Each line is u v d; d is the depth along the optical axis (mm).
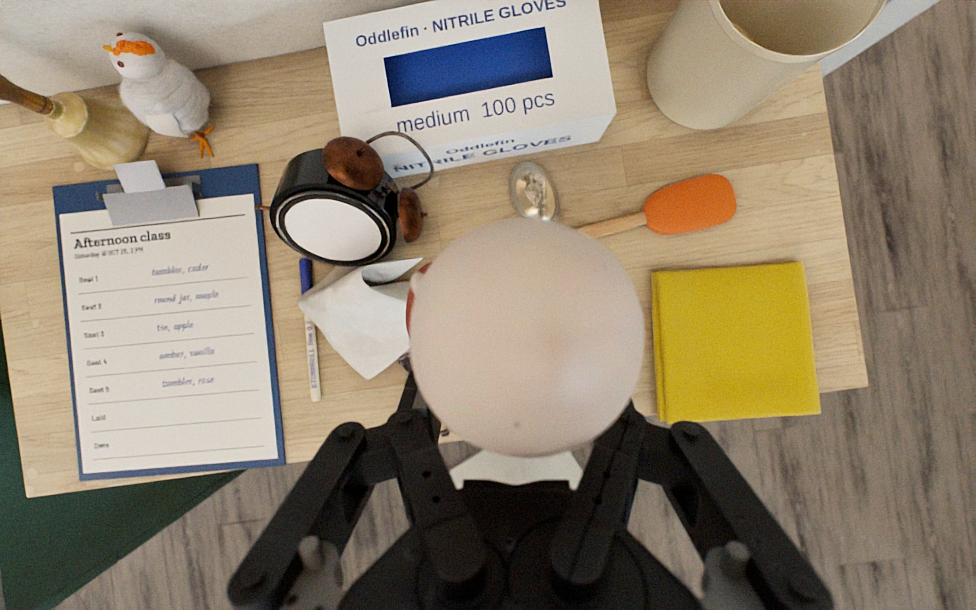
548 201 447
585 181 456
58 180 483
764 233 447
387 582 103
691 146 450
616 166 454
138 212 470
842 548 1332
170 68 404
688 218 442
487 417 94
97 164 473
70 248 479
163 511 798
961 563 1316
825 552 1335
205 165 475
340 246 408
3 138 486
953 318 1315
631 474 121
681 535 1355
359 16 391
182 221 473
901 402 1323
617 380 95
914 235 1319
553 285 92
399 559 108
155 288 474
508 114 385
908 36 1319
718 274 441
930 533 1320
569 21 382
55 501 622
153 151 478
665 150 452
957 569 1316
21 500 582
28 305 485
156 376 474
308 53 469
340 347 444
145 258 475
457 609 97
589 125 401
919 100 1318
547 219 447
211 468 473
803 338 433
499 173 460
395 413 155
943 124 1315
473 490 126
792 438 1338
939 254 1316
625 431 142
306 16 418
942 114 1315
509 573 104
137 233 475
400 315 423
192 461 473
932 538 1320
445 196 463
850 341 443
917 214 1319
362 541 1403
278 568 107
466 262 98
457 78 422
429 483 121
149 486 777
